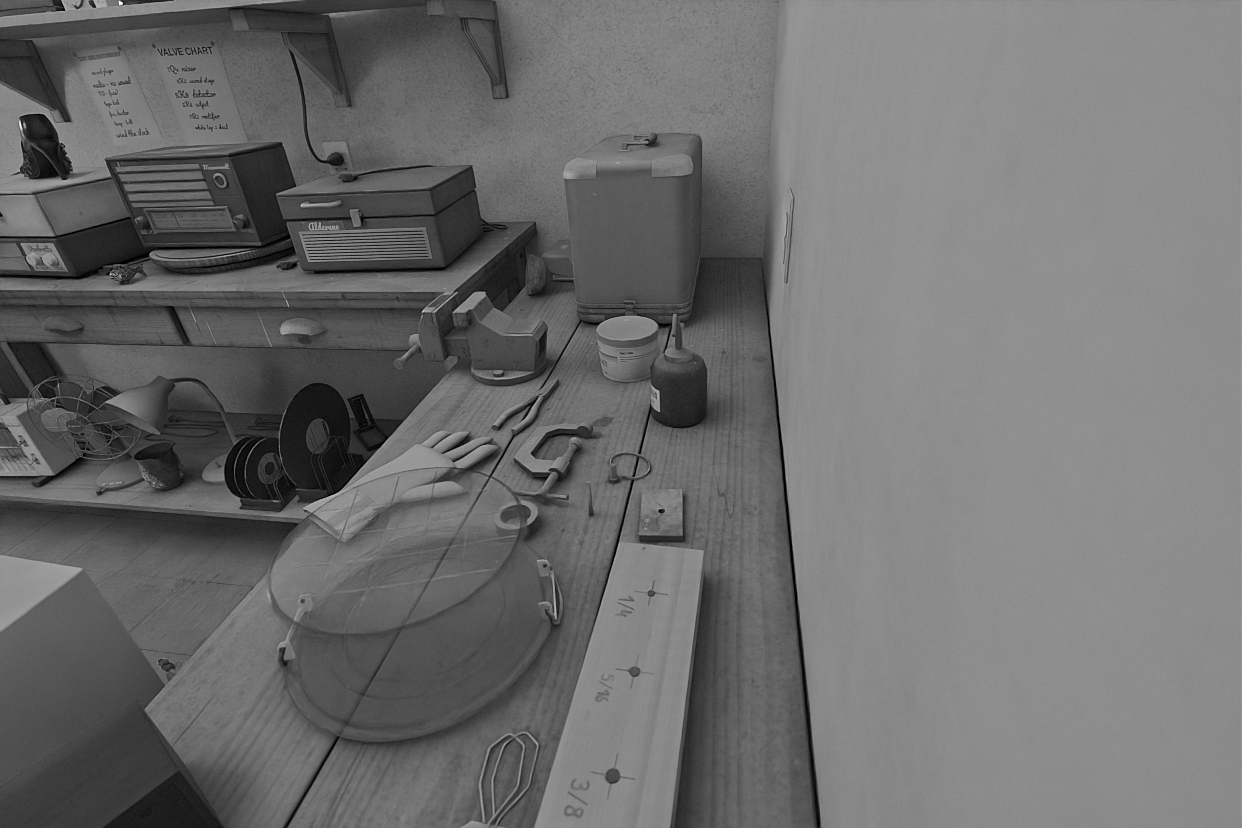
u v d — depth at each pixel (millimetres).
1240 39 96
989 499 180
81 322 1399
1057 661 141
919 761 233
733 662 545
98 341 1420
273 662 573
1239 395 94
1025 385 161
